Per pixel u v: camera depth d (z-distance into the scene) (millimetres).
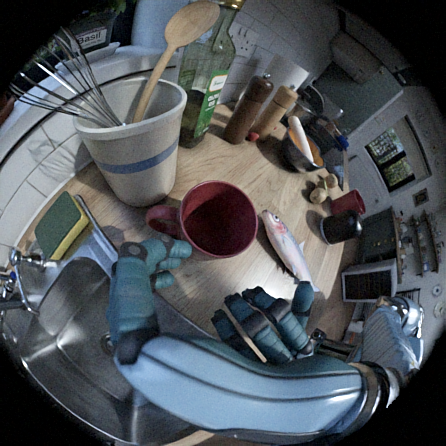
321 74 633
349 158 1781
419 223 874
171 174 187
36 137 66
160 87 114
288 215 296
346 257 1746
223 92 329
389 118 730
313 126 582
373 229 1781
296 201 319
